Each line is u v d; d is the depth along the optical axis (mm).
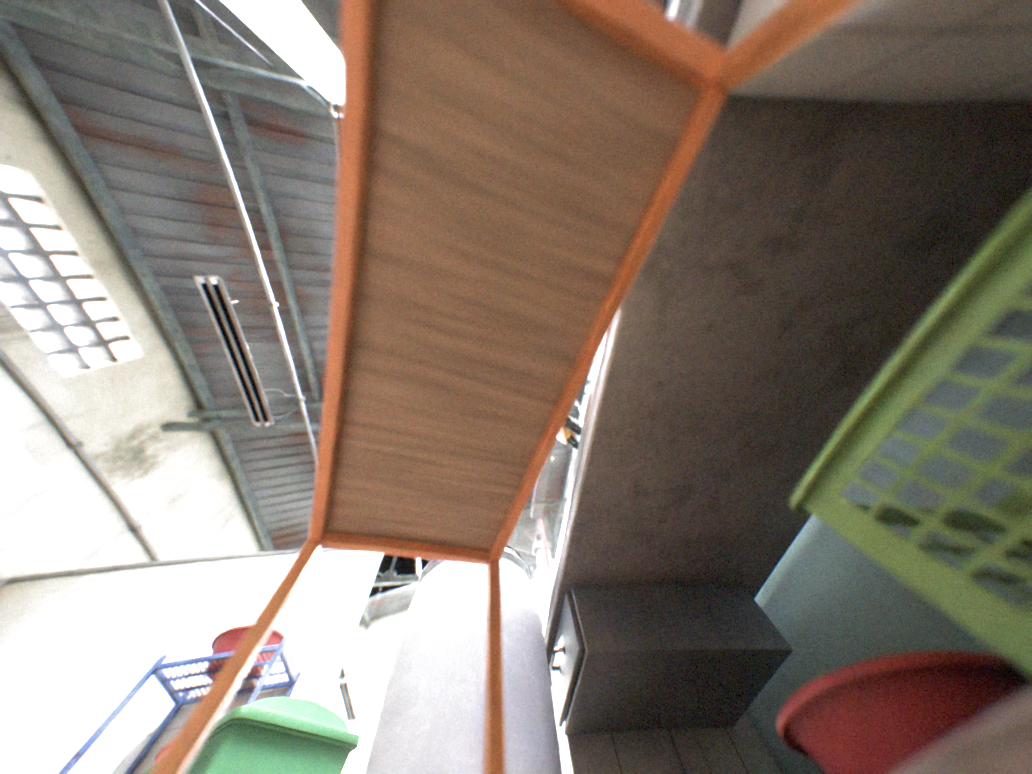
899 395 394
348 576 2762
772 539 942
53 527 2955
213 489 4339
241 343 2368
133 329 3386
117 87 2931
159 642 2381
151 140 3074
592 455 738
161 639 2396
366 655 6576
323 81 2003
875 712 444
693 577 1002
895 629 775
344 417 509
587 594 949
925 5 321
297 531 5453
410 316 444
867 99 471
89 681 2224
